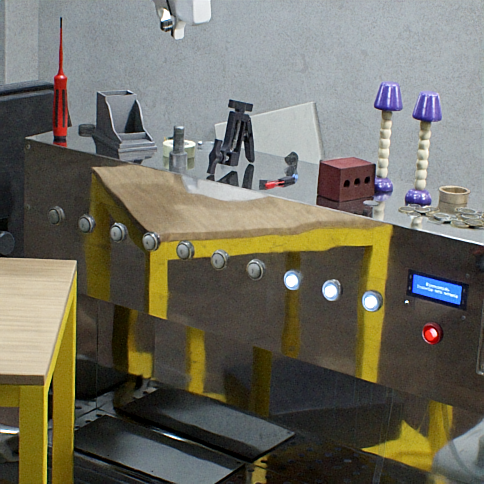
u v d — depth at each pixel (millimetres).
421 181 2162
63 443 2348
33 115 2758
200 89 3591
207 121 3599
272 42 3436
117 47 3717
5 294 2120
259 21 3444
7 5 3740
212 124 3592
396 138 3296
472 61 3143
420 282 2048
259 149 3482
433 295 2040
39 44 3872
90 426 2645
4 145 2725
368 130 3334
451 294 2023
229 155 2284
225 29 3507
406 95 3256
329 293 2129
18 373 1839
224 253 2238
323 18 3339
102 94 2430
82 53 3790
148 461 2519
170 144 2361
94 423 2659
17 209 2808
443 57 3182
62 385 2317
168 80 3643
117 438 2602
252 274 2205
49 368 1895
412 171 3290
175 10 2289
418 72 3226
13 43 3788
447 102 3200
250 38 3470
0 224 2785
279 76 3445
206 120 3601
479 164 3188
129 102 2442
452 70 3176
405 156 3292
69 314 2282
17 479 2539
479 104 3156
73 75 3825
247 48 3481
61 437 2344
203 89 3585
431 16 3177
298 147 3417
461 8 3131
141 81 3695
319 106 3398
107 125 2421
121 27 3694
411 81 3241
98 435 2610
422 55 3211
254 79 3489
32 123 2763
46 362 1877
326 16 3333
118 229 2347
